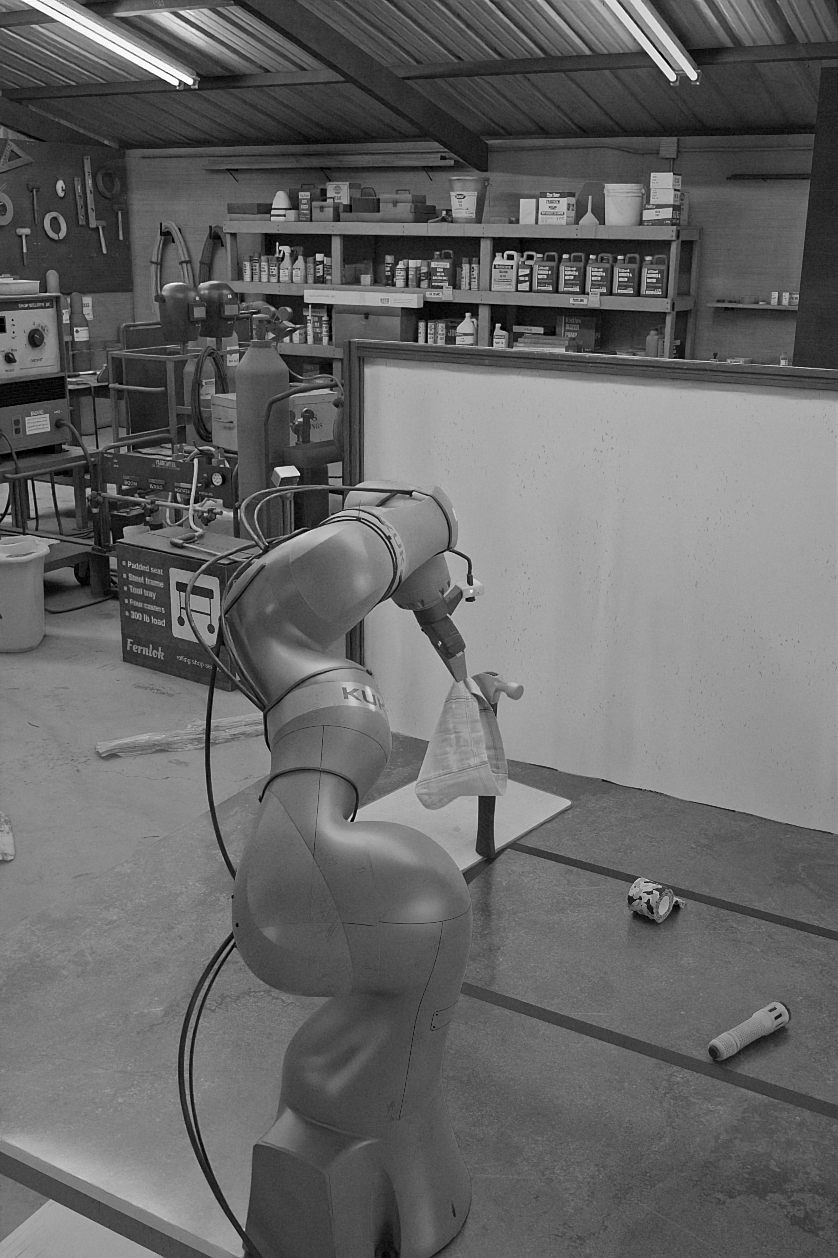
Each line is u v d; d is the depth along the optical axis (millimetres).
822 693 2168
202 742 4477
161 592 5052
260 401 5289
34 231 10298
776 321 8686
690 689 2289
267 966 1195
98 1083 1547
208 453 6379
